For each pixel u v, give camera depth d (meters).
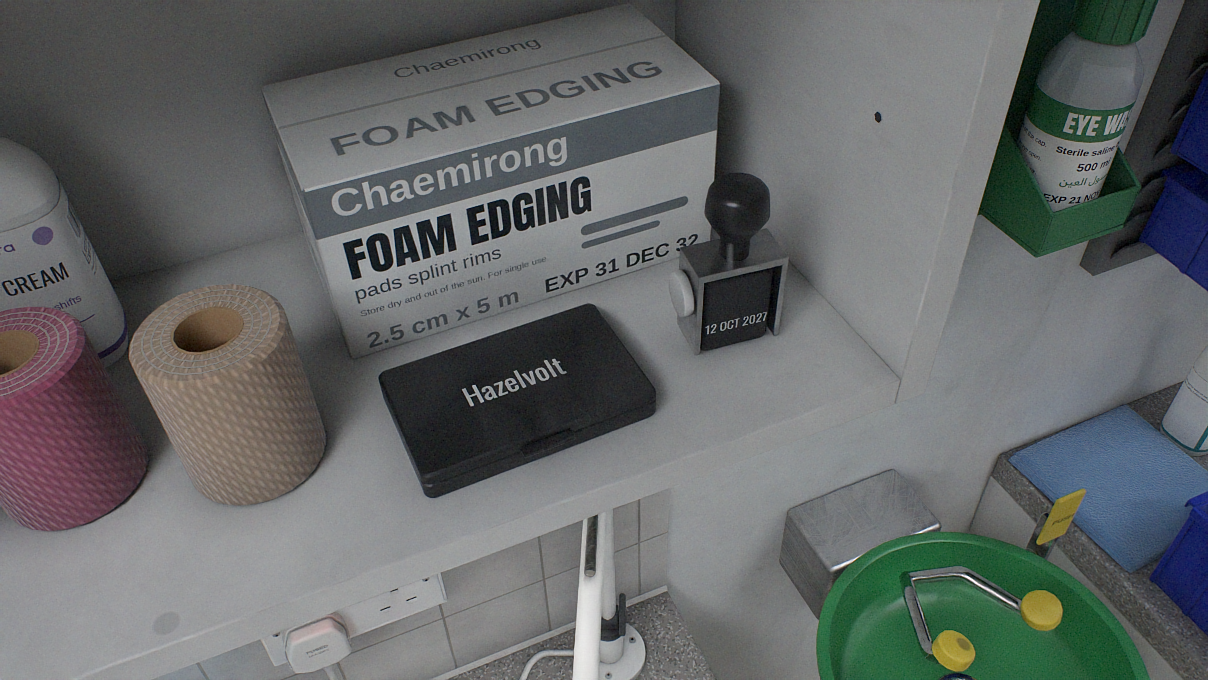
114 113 0.467
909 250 0.415
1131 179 0.756
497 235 0.459
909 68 0.379
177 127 0.484
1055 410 1.147
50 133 0.461
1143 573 1.030
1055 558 1.114
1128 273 1.013
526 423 0.416
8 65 0.435
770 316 0.466
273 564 0.387
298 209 0.499
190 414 0.367
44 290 0.429
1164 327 1.124
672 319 0.485
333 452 0.429
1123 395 1.195
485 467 0.408
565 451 0.425
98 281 0.451
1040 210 0.738
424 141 0.427
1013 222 0.769
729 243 0.429
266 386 0.374
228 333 0.396
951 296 0.424
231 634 0.373
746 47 0.493
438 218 0.439
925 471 1.112
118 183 0.490
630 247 0.501
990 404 1.073
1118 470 1.119
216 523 0.402
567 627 0.990
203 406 0.364
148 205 0.503
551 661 0.967
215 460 0.386
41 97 0.449
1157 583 1.018
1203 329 1.168
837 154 0.444
